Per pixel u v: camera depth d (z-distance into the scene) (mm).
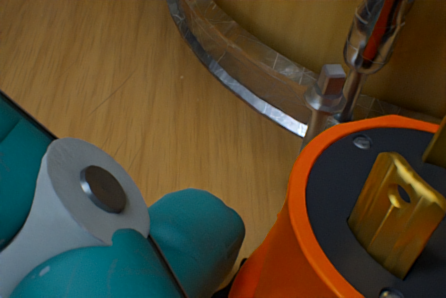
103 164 55
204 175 189
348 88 166
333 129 109
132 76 221
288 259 97
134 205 54
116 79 219
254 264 136
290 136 206
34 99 206
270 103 210
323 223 93
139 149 194
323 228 92
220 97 217
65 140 52
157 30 244
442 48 168
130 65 226
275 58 194
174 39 241
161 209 114
